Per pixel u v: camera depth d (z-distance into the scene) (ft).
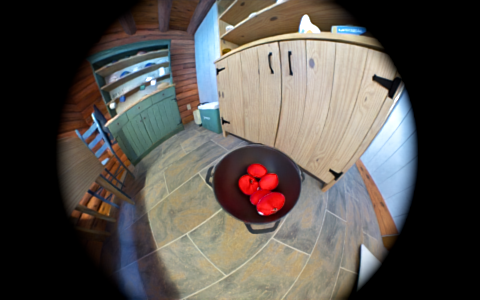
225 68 1.193
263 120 1.521
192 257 0.379
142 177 1.508
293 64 0.432
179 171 1.815
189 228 0.826
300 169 1.060
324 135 0.718
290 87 0.758
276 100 1.084
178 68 2.162
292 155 1.414
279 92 0.950
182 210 1.075
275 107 1.181
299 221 0.768
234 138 2.778
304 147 1.131
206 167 1.901
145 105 1.500
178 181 1.582
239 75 1.170
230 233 0.843
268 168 1.540
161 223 0.706
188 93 3.997
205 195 1.372
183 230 0.763
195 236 0.729
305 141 1.068
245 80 1.187
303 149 1.164
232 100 1.746
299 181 0.919
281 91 0.932
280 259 0.329
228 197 1.114
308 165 1.189
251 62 0.806
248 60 0.797
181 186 1.488
